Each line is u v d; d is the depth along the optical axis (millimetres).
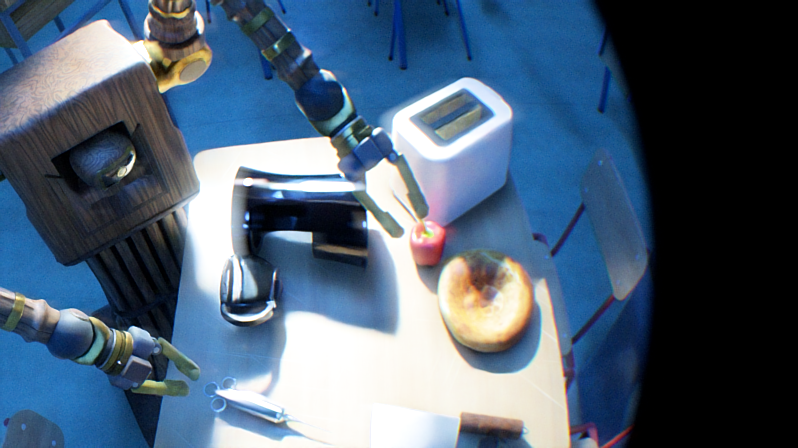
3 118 941
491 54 1799
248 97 2322
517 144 1516
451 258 831
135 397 1580
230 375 958
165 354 831
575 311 1096
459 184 814
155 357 1443
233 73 2466
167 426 954
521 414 629
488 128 754
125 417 1700
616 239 631
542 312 692
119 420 1702
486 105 776
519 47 1730
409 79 1957
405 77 1974
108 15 3337
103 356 799
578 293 1114
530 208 1367
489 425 633
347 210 871
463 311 769
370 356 847
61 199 1019
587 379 909
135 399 1577
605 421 752
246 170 1019
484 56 1814
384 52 2115
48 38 3469
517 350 691
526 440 599
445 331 793
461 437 676
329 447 793
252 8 638
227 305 945
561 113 1448
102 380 1818
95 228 1088
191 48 896
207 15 2769
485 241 835
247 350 972
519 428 595
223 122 2294
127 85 900
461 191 828
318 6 2521
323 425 821
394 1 1762
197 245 1164
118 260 1208
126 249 1179
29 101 940
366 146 622
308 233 1054
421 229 869
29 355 2010
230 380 953
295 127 2096
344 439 788
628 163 1144
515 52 1730
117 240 1134
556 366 626
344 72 2154
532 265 749
